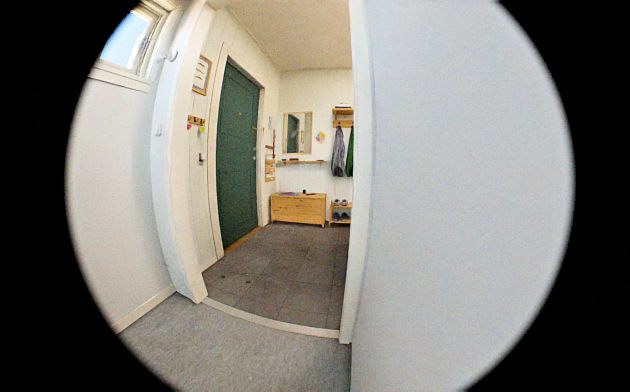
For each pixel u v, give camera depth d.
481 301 0.065
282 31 1.549
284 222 2.596
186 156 1.023
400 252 0.253
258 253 1.582
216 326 0.638
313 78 2.550
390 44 0.273
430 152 0.172
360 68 0.503
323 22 1.412
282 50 1.959
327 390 0.362
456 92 0.108
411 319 0.158
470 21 0.060
